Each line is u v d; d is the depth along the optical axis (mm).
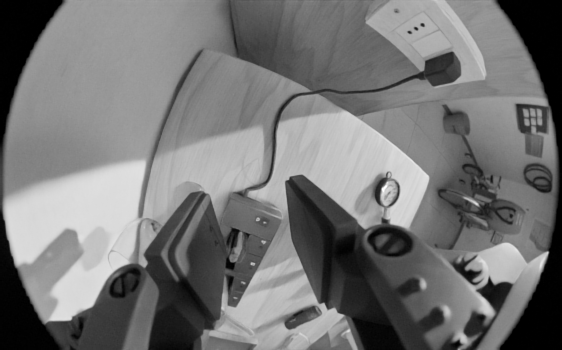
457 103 1060
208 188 249
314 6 144
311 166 264
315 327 358
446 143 1391
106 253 152
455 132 1198
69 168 73
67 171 70
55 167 53
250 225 224
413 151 1319
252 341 318
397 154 284
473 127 1103
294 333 343
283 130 248
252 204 230
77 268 80
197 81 215
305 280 308
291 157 257
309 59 287
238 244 194
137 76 127
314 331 363
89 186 109
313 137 256
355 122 261
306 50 260
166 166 232
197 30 178
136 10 61
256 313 314
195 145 234
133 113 154
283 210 272
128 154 175
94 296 102
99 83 78
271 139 248
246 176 253
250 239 229
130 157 183
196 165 240
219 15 197
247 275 240
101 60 65
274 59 338
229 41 304
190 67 230
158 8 84
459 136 1427
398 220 316
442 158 1414
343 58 236
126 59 96
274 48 290
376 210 300
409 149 1307
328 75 317
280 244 283
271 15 188
